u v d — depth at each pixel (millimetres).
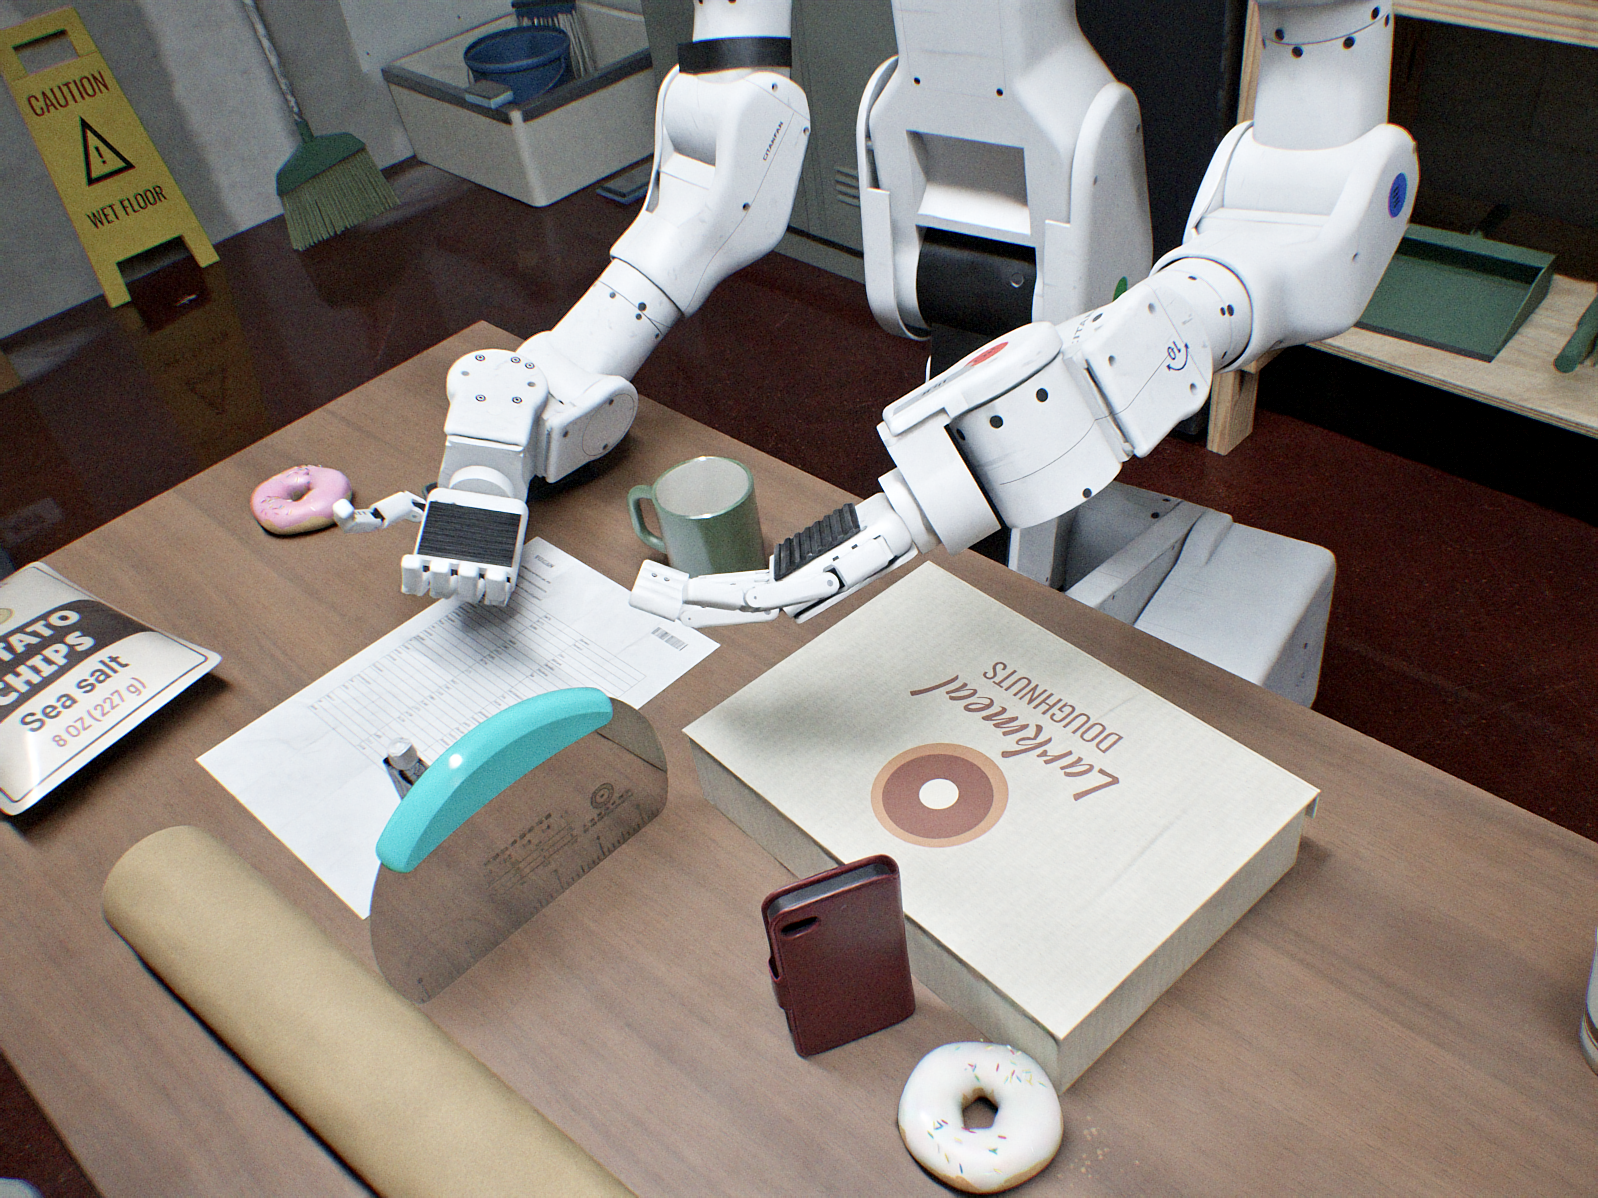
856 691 947
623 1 3764
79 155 3169
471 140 3516
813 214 2976
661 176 1257
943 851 838
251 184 3541
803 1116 793
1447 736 1903
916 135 1164
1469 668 1992
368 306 3190
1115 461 794
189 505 1328
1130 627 1064
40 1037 890
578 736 860
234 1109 836
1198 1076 786
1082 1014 746
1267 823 827
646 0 2976
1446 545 2192
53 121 3113
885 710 931
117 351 3157
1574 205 2311
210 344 3134
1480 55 2285
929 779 881
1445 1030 790
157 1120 836
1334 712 1958
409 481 1318
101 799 1045
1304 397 2530
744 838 950
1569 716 1906
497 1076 773
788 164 1208
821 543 796
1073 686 929
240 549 1265
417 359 1490
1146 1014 818
